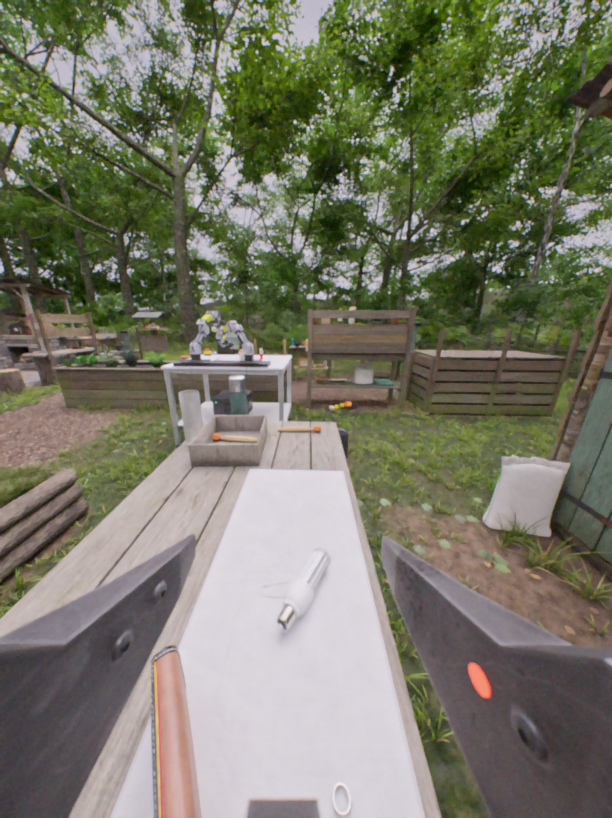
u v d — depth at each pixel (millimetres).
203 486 806
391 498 1857
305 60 6733
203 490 787
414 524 1618
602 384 1263
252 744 313
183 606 466
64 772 54
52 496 1464
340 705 345
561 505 1458
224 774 292
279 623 412
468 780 713
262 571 530
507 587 1233
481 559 1379
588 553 1380
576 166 11605
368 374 3792
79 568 537
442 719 822
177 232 9582
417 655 979
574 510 1387
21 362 6855
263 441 1043
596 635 1045
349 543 598
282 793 280
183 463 937
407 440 2754
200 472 881
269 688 361
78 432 2945
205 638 418
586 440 1332
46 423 3202
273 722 330
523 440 2742
